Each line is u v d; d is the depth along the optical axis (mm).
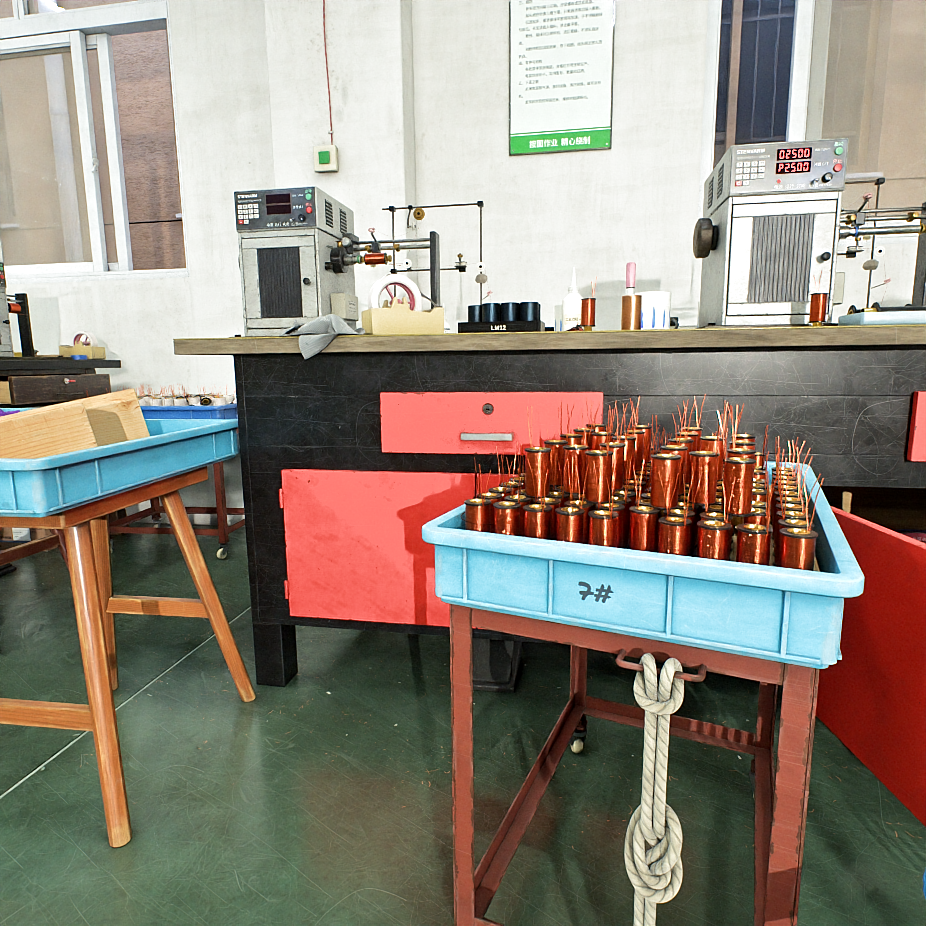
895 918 795
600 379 1145
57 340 2753
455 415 1188
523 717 1252
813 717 495
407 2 2202
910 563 731
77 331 2728
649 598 521
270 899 833
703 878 860
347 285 1556
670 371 1121
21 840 941
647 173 2211
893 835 933
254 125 2438
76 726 945
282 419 1273
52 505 821
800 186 1113
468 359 1184
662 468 576
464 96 2280
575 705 1127
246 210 1385
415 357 1202
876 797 1014
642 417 1143
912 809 732
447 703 1306
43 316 2746
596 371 1144
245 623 1718
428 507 1228
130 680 1415
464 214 2348
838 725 877
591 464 606
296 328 1202
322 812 994
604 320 2319
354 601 1291
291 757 1133
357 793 1036
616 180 2233
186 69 2451
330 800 1021
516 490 700
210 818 983
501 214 2324
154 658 1519
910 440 1059
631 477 725
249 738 1192
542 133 2246
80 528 946
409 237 2286
